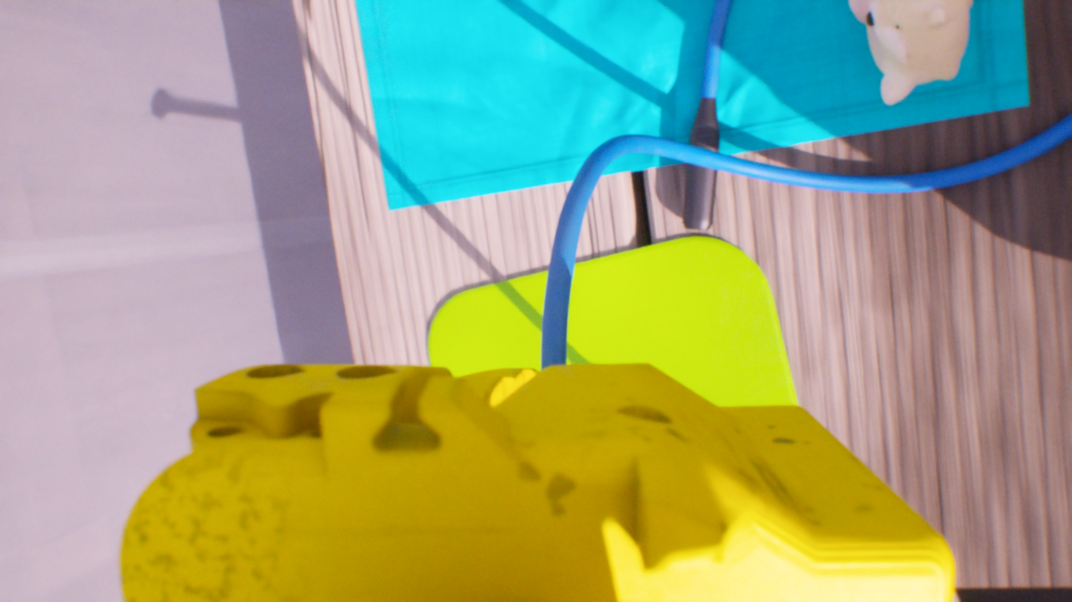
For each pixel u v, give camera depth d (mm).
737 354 257
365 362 322
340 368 80
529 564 58
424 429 61
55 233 1581
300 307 1355
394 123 298
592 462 56
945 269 230
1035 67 214
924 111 225
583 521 57
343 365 81
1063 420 224
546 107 272
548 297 147
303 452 58
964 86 220
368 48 297
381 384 60
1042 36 212
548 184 276
